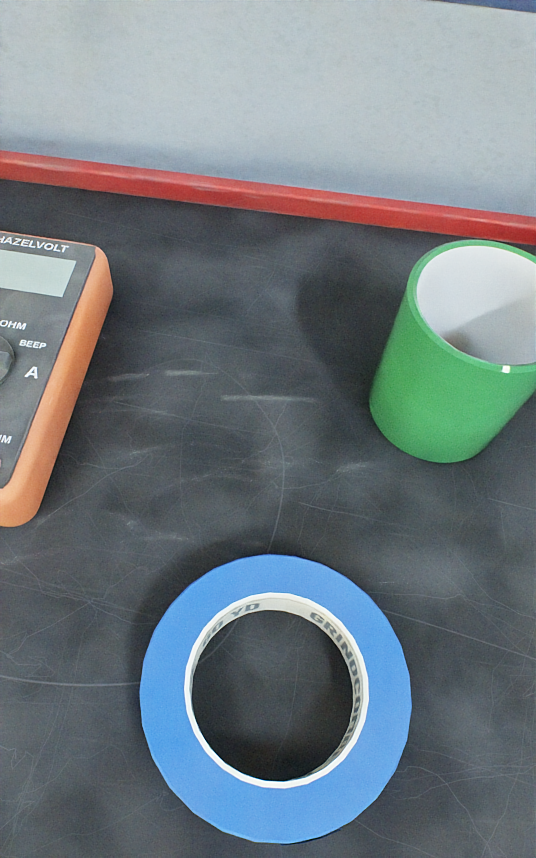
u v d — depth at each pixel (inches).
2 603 12.02
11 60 16.72
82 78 16.95
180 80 16.71
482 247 12.34
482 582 12.84
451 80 15.96
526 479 14.09
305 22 15.13
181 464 13.73
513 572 12.99
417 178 18.54
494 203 19.01
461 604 12.58
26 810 10.40
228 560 12.73
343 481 13.78
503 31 14.84
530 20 14.58
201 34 15.63
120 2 15.18
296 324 15.89
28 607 12.02
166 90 17.00
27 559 12.47
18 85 17.32
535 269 12.23
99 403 14.37
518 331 13.32
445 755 11.21
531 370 10.85
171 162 18.96
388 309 16.33
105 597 12.20
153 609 12.15
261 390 14.83
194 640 11.00
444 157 17.85
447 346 10.95
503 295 13.11
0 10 15.64
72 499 13.16
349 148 17.92
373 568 12.84
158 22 15.49
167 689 10.58
